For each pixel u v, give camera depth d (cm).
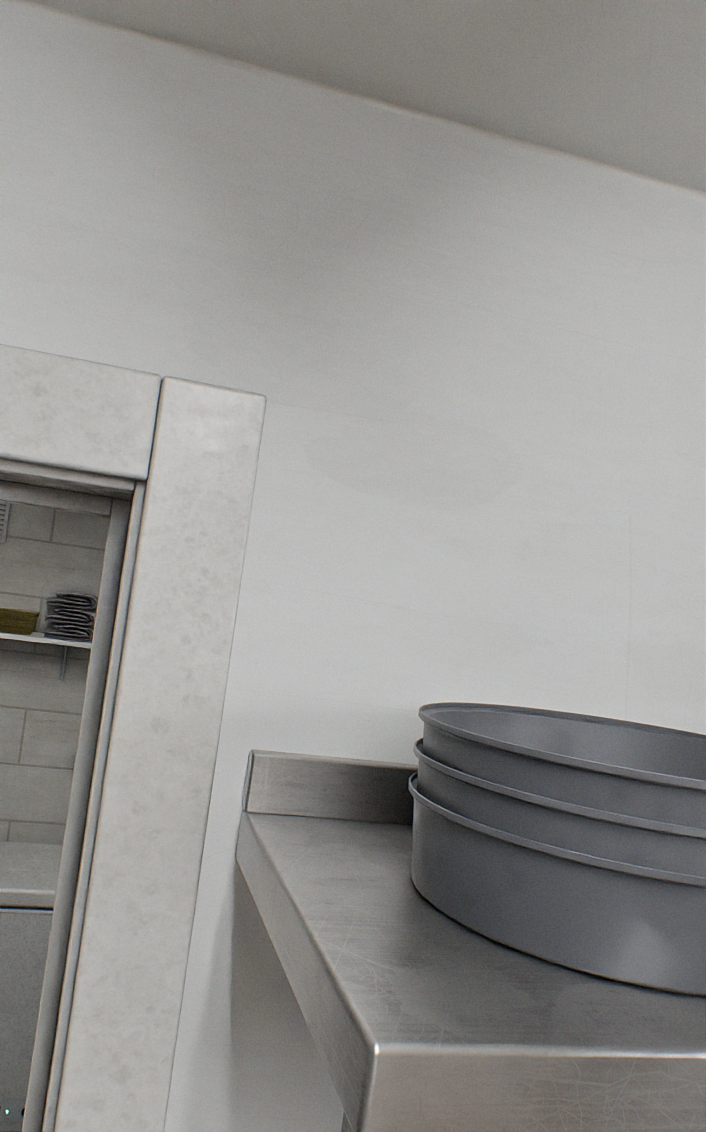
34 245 50.7
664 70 48.6
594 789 34.7
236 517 52.2
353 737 55.6
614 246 59.6
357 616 55.6
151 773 51.2
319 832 50.6
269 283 54.0
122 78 51.7
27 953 307.2
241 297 53.6
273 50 51.6
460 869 38.4
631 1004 32.6
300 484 54.6
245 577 53.9
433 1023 28.9
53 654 370.0
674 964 33.9
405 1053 27.2
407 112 55.8
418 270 56.3
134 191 52.0
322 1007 32.1
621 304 59.7
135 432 50.8
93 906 50.5
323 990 32.3
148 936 51.3
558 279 58.6
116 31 51.5
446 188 56.6
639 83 50.0
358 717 55.7
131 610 50.9
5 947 305.4
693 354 61.1
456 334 56.9
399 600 56.2
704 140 54.7
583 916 34.7
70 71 51.0
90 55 51.3
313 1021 32.9
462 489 57.2
